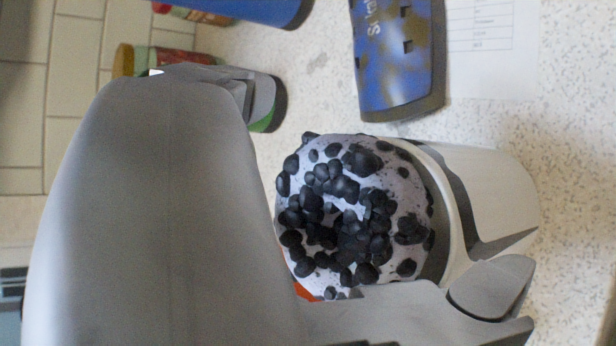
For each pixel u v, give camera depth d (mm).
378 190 146
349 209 155
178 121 64
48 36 496
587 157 199
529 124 227
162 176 51
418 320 70
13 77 473
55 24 499
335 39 370
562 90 210
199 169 55
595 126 195
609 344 718
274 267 51
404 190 147
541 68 220
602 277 188
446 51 272
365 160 143
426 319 70
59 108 522
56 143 526
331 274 163
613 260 184
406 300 75
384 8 278
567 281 205
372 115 301
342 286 159
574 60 203
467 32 260
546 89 218
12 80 473
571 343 199
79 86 537
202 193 52
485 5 248
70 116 534
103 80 559
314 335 61
